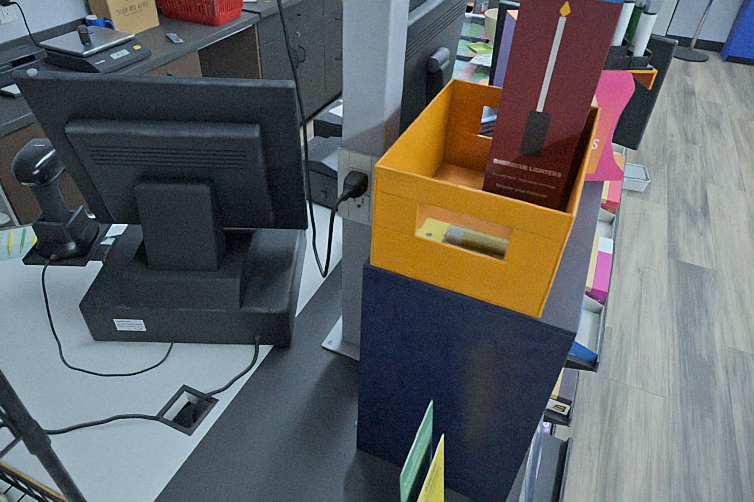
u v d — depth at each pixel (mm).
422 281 554
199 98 760
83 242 980
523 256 483
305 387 895
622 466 1820
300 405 867
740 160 3607
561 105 581
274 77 3139
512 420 619
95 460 780
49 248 958
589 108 573
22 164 866
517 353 553
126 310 894
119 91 752
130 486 752
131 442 805
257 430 829
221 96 757
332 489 760
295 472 778
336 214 1294
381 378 679
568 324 514
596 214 665
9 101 1827
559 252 465
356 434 830
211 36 2474
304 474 776
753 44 5014
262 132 811
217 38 2516
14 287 1053
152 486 753
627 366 2165
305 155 818
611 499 1728
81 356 927
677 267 2678
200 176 841
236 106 771
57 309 1012
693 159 3591
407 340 614
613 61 625
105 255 992
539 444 1109
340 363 938
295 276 986
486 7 2598
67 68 2080
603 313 1271
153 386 885
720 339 2303
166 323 915
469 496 756
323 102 3823
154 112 781
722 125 4040
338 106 1522
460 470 726
